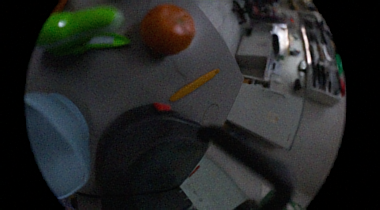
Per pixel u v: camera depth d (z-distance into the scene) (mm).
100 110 93
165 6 59
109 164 76
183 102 166
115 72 93
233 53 1665
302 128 703
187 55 142
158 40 74
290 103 636
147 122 93
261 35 1294
